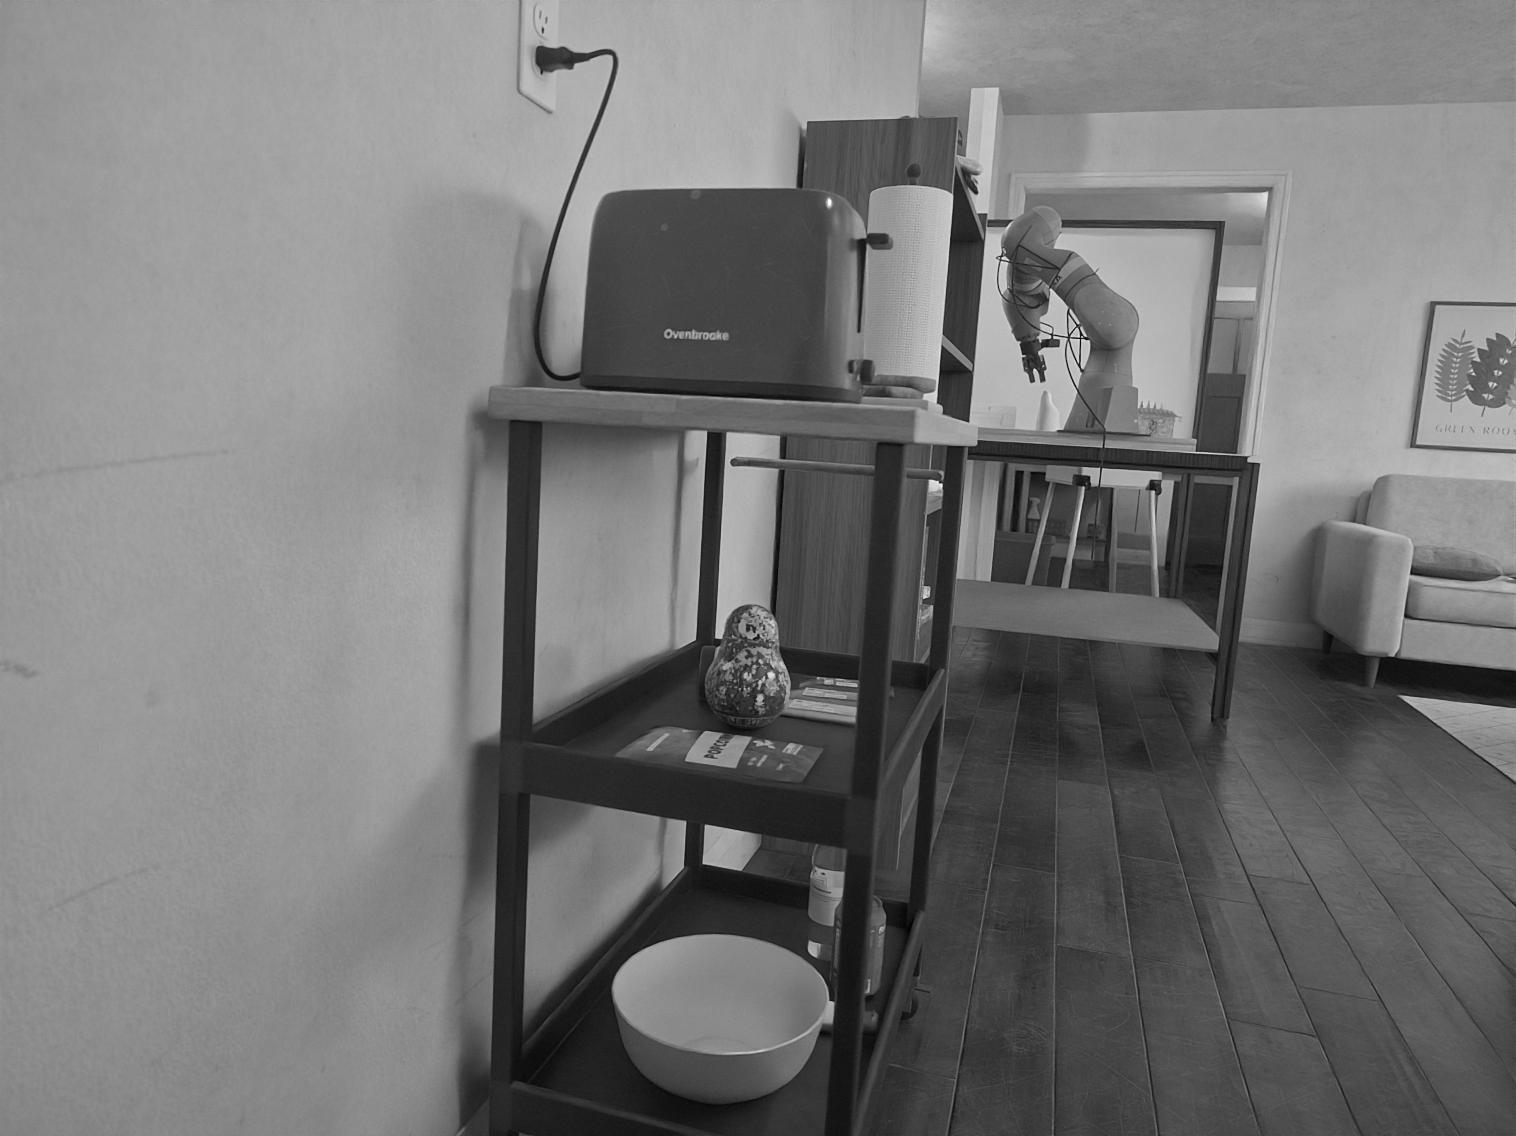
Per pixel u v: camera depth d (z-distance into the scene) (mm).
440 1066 1008
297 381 733
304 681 769
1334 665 4376
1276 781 2733
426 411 884
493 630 1027
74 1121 613
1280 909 1951
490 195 948
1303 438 4677
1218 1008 1586
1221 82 4295
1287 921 1901
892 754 1020
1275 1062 1452
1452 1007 1631
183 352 636
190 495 652
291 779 766
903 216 1281
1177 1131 1291
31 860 570
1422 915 1962
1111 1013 1553
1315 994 1645
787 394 913
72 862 595
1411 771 2899
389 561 855
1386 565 3855
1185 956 1744
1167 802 2515
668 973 1208
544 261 1056
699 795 935
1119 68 4208
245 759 719
